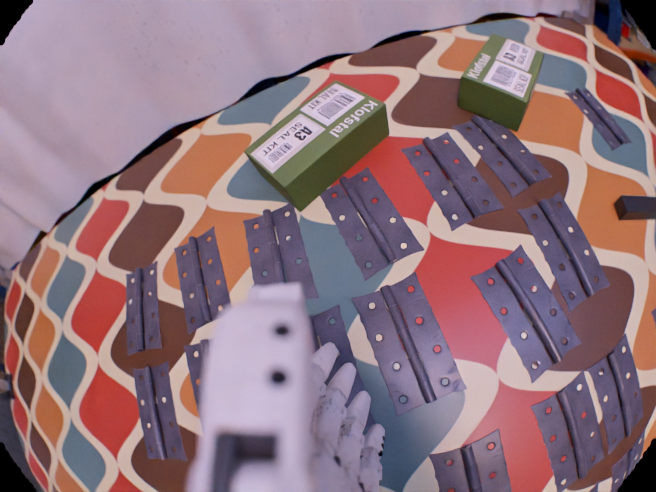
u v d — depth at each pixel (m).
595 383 0.163
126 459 0.231
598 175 0.230
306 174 0.265
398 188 0.282
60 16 0.180
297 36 0.359
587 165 0.238
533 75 0.246
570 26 0.336
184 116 0.412
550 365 0.185
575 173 0.239
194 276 0.291
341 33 0.364
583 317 0.190
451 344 0.216
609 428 0.138
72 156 0.372
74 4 0.180
